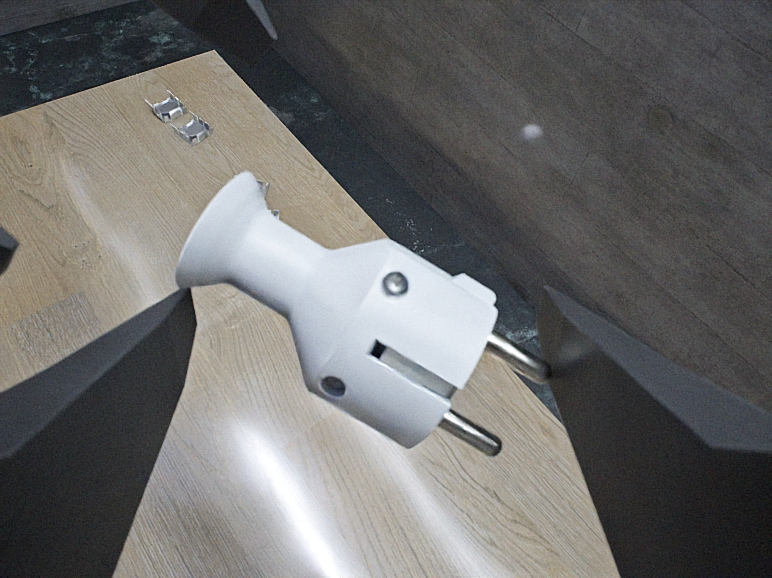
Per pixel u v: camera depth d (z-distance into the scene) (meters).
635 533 0.094
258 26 0.120
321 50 0.566
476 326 0.104
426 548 0.378
